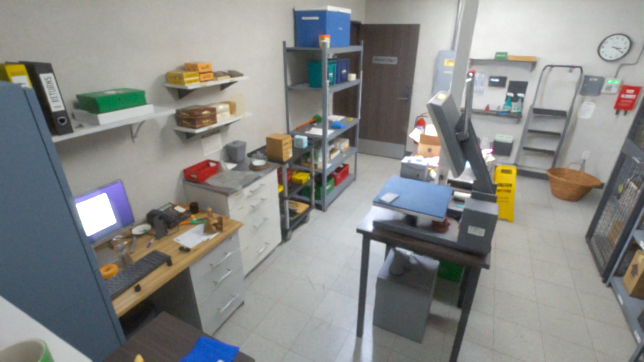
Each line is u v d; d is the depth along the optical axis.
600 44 3.777
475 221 1.500
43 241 0.853
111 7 1.719
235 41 2.576
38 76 1.289
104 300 1.042
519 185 4.424
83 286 0.969
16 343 0.445
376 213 1.960
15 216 0.789
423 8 4.491
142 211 2.120
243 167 2.599
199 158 2.473
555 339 2.190
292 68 3.383
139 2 1.845
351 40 4.916
